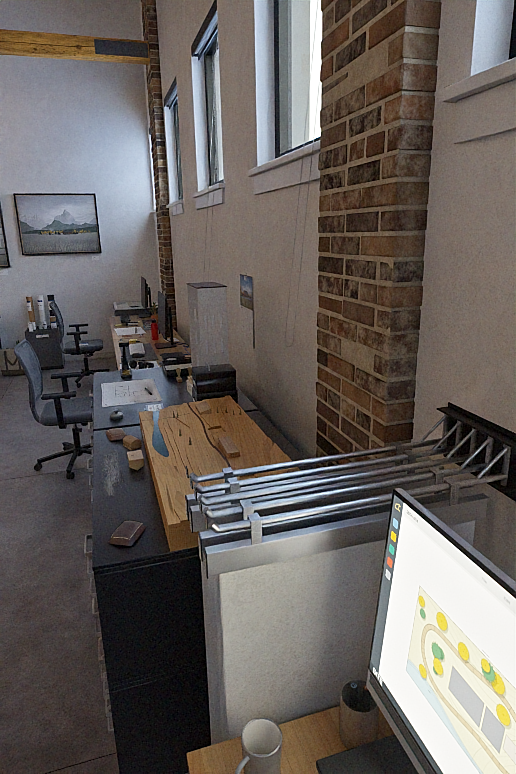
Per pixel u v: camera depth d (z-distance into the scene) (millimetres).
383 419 1531
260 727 1042
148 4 5393
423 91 1303
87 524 3311
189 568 1475
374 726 1051
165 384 3045
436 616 775
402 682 866
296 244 2317
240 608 1053
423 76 1287
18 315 7304
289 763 1044
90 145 7020
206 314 2585
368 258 1529
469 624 706
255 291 3003
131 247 7517
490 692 670
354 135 1533
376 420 1581
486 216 1183
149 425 2209
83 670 2199
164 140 5782
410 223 1383
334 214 1714
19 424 5108
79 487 3800
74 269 7366
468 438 1257
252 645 1086
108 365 7345
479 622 688
